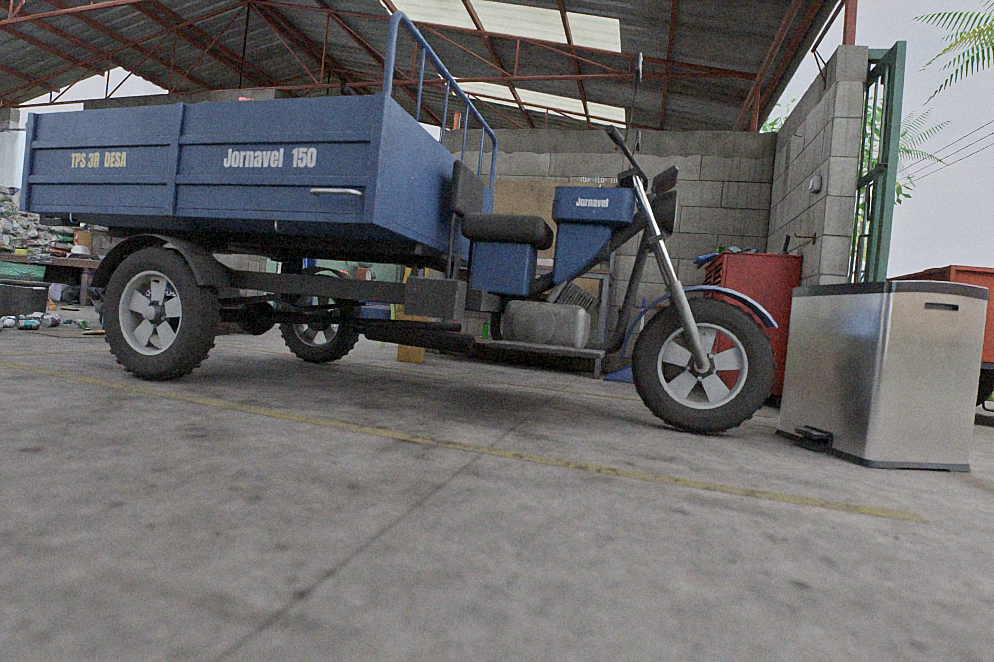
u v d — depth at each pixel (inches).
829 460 68.53
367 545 32.17
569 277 82.80
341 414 69.30
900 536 41.62
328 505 37.90
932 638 26.40
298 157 69.37
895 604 29.98
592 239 81.03
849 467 65.35
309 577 27.65
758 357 75.95
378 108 65.43
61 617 21.64
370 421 66.88
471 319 180.91
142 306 80.66
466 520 37.73
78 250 288.61
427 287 72.17
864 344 68.54
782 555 36.19
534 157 174.43
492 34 240.69
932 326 66.29
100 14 278.67
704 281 156.25
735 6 177.93
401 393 91.15
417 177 76.72
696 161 160.80
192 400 68.15
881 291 66.19
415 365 138.48
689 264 161.73
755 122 207.22
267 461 46.48
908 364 66.10
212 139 72.65
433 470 48.91
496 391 104.81
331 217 68.08
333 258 106.85
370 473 46.19
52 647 19.73
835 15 98.92
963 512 49.44
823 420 74.90
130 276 79.53
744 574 32.76
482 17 236.81
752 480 55.45
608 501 44.76
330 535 33.02
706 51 210.25
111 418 54.97
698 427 78.29
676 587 30.38
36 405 56.68
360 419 67.45
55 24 279.79
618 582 30.44
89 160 79.89
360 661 21.39
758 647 24.82
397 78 341.20
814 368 77.70
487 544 34.05
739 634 25.86
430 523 36.56
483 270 85.18
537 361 174.91
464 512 39.24
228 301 86.70
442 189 86.44
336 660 21.28
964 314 66.80
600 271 147.39
